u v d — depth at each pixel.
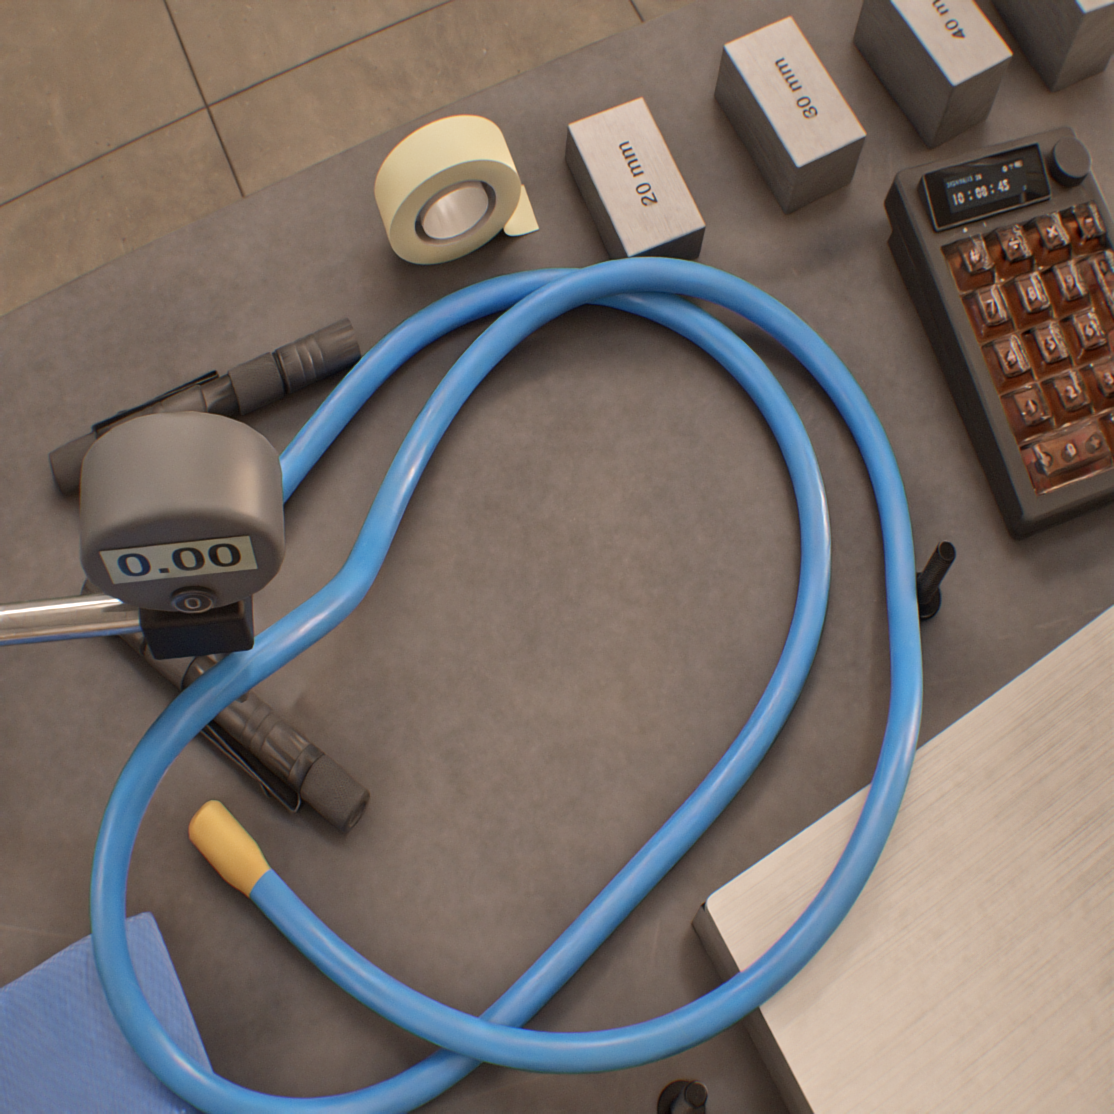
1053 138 0.619
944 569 0.542
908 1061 0.483
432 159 0.564
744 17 0.667
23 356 0.586
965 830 0.512
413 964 0.515
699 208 0.629
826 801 0.544
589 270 0.589
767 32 0.627
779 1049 0.485
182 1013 0.490
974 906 0.503
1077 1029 0.490
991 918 0.502
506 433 0.587
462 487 0.578
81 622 0.439
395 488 0.556
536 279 0.598
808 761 0.549
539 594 0.565
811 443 0.594
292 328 0.597
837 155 0.612
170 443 0.380
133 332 0.592
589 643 0.559
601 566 0.570
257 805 0.530
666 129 0.642
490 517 0.574
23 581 0.553
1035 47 0.663
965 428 0.601
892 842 0.509
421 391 0.591
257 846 0.515
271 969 0.511
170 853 0.522
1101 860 0.511
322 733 0.541
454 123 0.570
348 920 0.518
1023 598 0.577
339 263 0.609
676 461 0.587
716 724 0.552
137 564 0.392
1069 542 0.587
